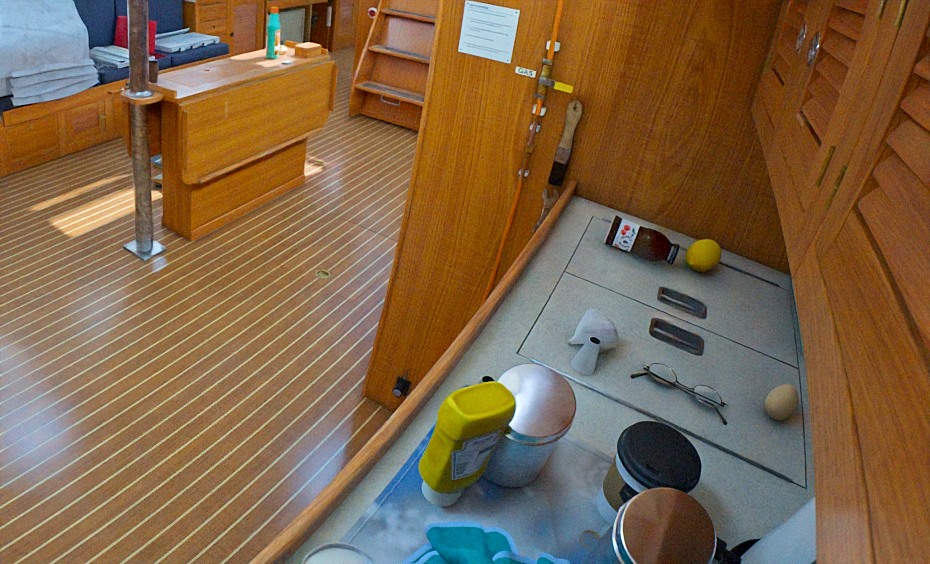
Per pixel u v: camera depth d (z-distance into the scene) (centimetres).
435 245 143.6
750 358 64.4
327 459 156.1
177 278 238.9
